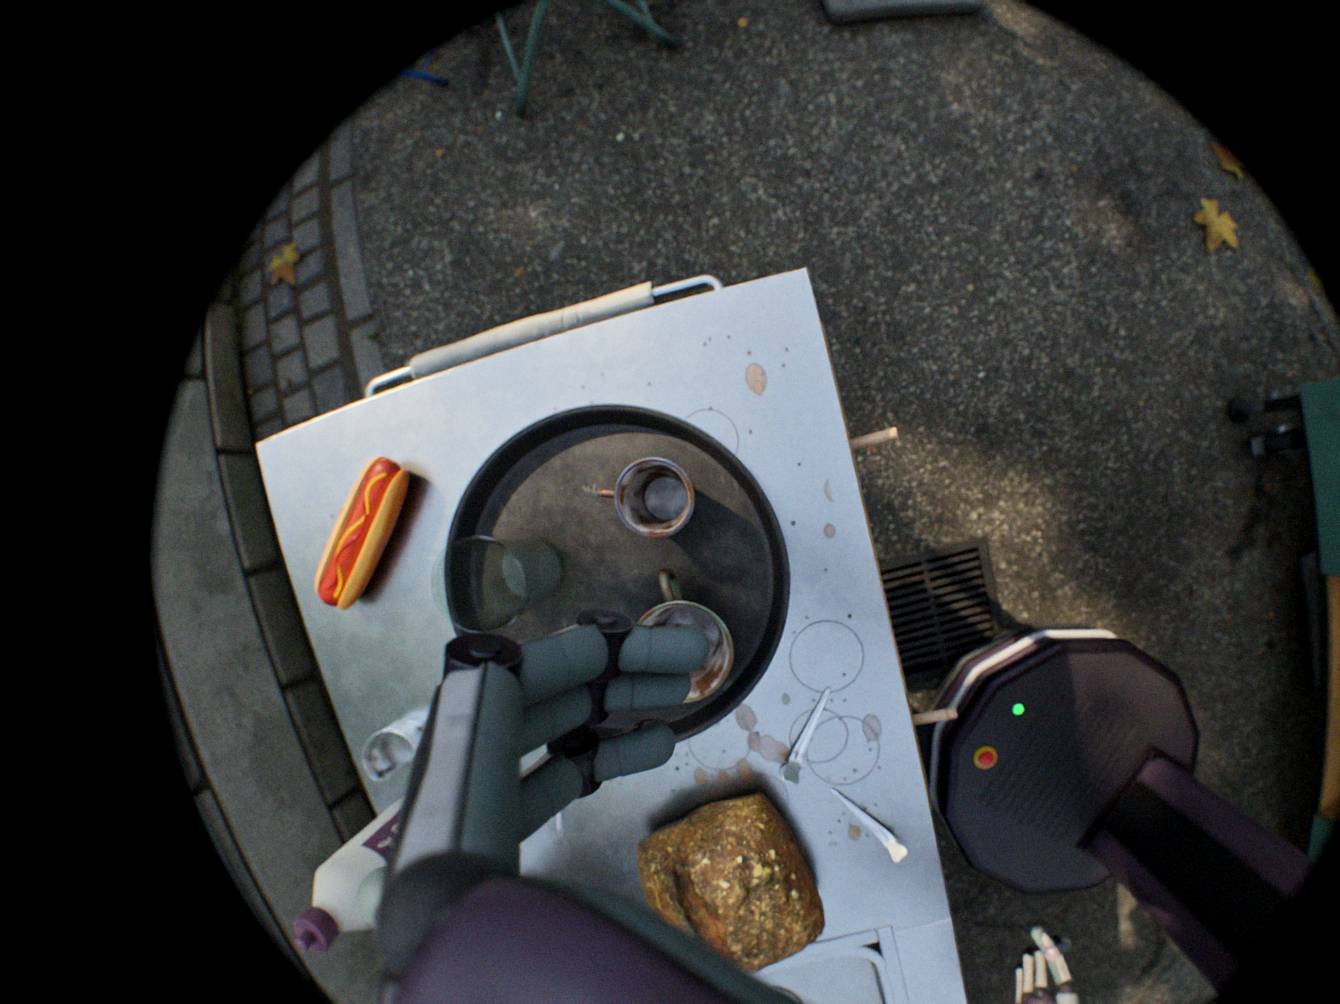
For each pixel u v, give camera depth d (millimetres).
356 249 1170
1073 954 1436
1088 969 1445
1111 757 1082
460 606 459
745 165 1161
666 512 457
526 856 509
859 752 497
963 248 1189
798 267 1193
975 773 1082
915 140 1155
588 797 501
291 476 459
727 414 457
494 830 66
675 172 1162
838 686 489
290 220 1158
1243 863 758
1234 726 1349
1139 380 1230
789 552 473
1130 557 1285
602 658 126
